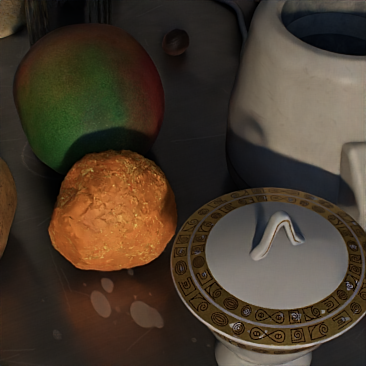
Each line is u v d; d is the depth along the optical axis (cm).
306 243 40.9
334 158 48.1
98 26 55.2
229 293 39.2
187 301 39.6
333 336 38.2
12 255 52.0
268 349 39.3
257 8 50.0
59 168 52.2
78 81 51.6
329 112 46.6
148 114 52.9
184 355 46.8
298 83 46.5
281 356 40.3
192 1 73.1
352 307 39.0
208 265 40.4
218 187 56.4
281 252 40.4
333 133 47.2
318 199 44.3
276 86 47.6
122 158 47.3
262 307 38.6
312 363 46.4
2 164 50.6
